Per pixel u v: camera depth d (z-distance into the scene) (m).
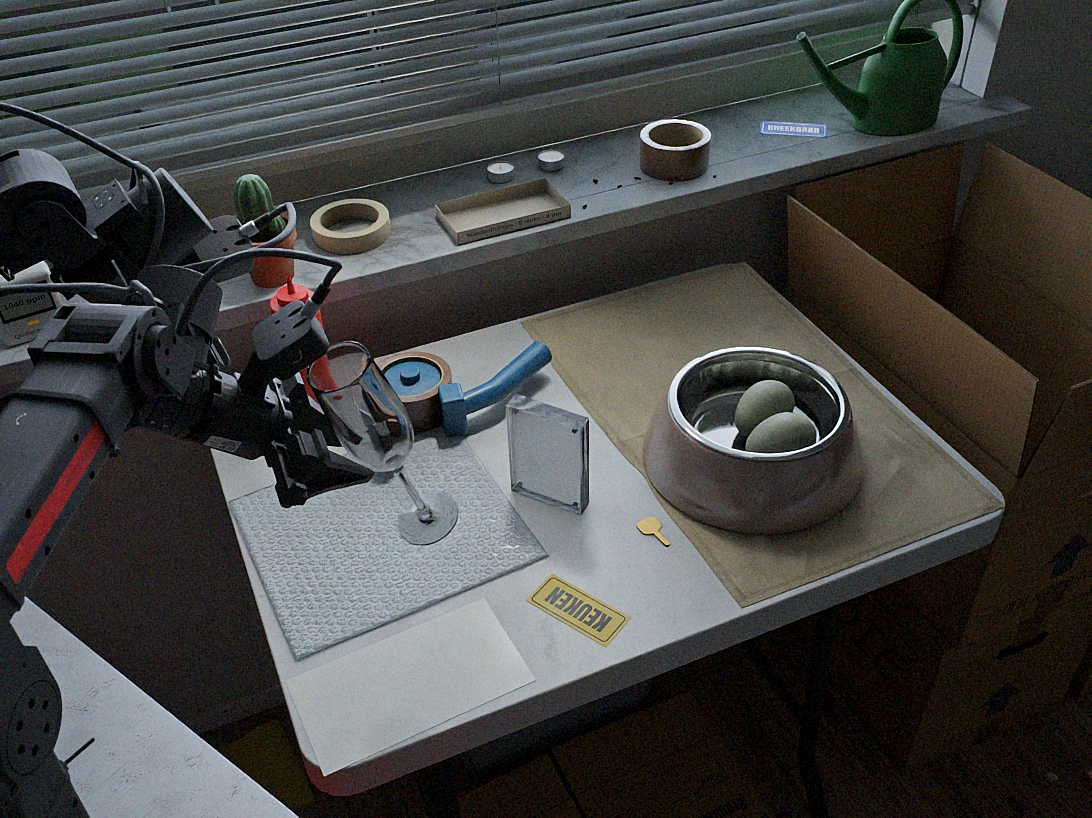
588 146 1.617
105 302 0.847
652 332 1.447
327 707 1.004
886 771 1.729
